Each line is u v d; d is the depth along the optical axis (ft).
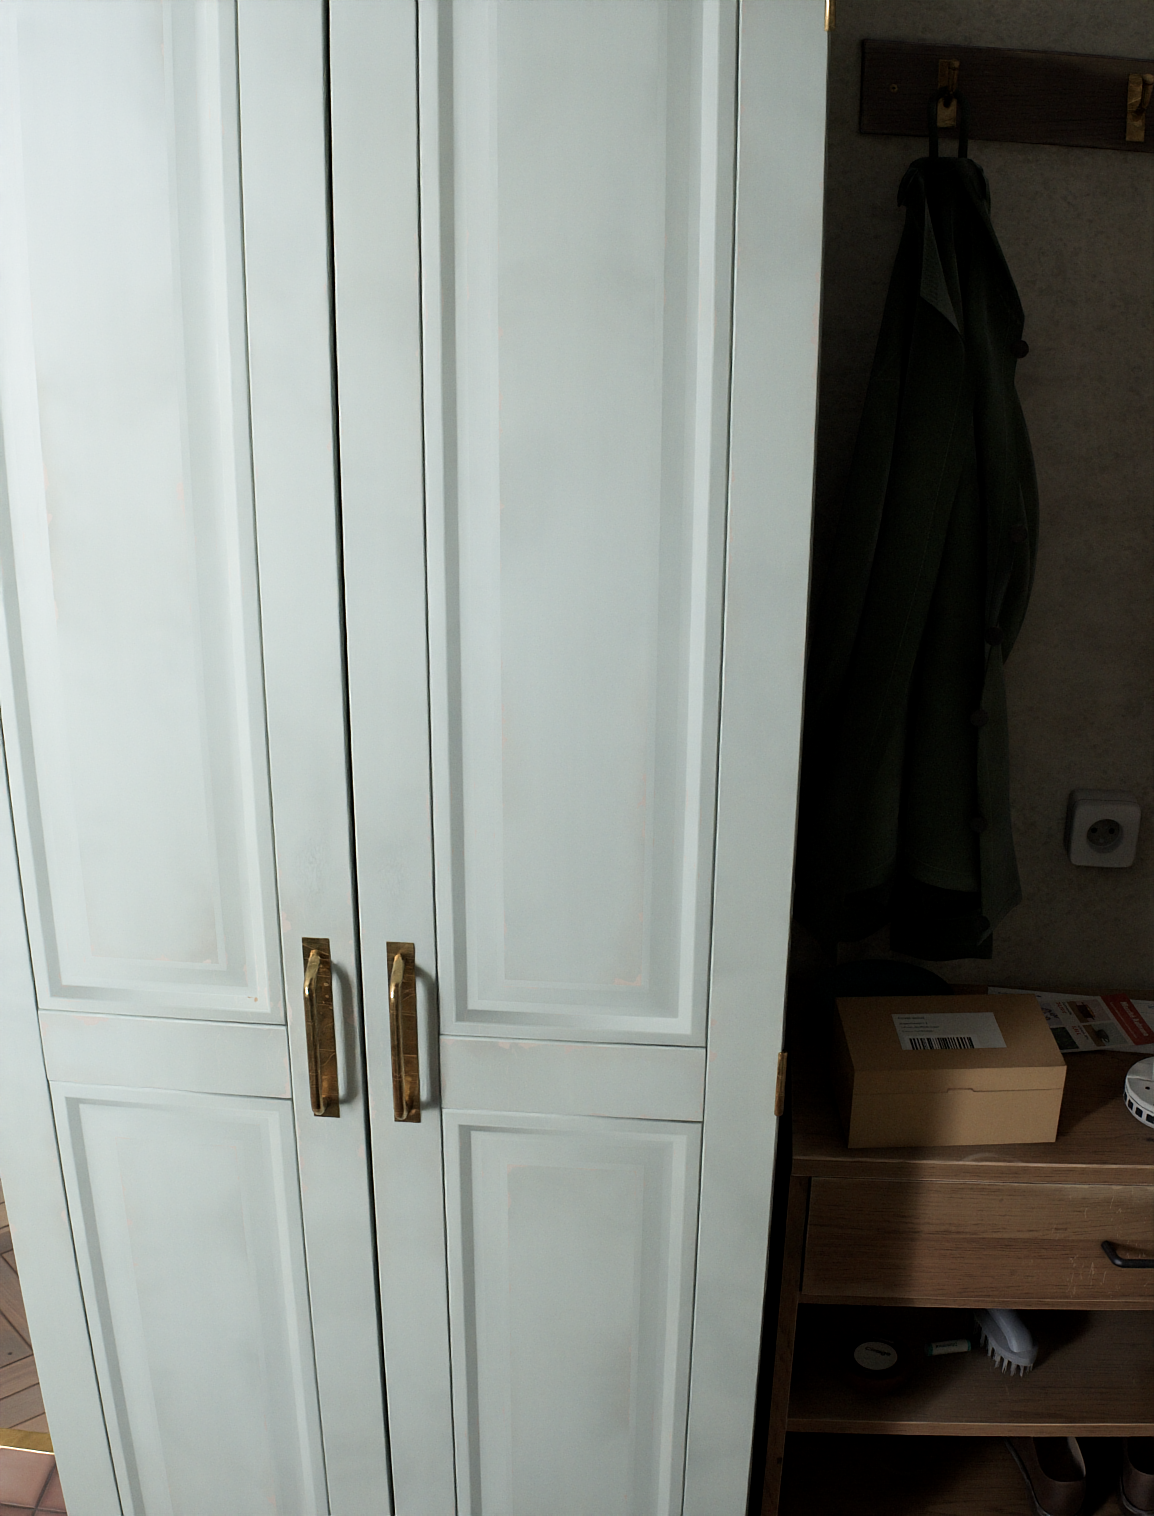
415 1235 5.297
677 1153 5.124
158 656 4.669
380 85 4.064
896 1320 6.653
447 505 4.448
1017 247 5.709
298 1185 5.268
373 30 4.014
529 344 4.285
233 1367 5.576
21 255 4.290
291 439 4.410
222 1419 5.670
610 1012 4.973
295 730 4.707
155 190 4.205
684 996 4.925
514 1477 5.661
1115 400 5.873
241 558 4.537
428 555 4.500
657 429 4.341
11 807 4.873
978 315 5.515
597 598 4.516
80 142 4.171
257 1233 5.363
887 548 5.536
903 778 5.972
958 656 5.607
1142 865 6.507
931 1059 5.687
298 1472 5.747
